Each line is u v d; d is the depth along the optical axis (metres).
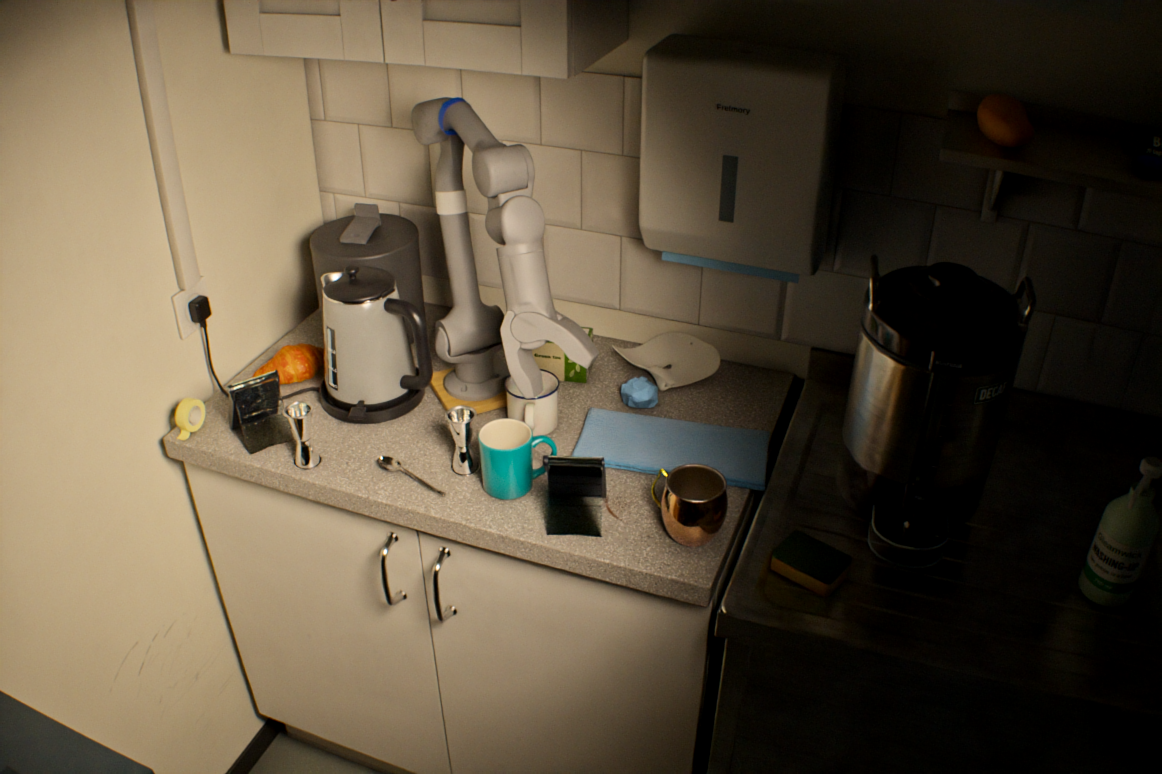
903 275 1.389
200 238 1.671
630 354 1.824
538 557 1.443
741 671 1.389
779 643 1.304
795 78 1.395
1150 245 1.435
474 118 1.439
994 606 1.318
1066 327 1.559
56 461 1.449
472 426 1.522
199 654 1.888
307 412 1.551
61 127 1.324
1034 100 1.404
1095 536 1.295
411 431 1.654
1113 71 1.335
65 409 1.449
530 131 1.739
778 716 1.388
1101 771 1.226
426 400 1.730
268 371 1.756
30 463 1.398
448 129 1.512
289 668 1.922
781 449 1.611
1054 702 1.188
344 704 1.915
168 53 1.492
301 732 2.176
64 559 1.498
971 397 1.295
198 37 1.547
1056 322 1.561
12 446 1.358
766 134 1.454
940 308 1.293
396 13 1.430
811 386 1.765
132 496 1.632
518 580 1.530
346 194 1.955
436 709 1.801
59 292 1.392
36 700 1.475
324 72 1.825
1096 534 1.292
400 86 1.784
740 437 1.622
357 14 1.454
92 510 1.544
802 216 1.501
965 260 1.569
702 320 1.811
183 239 1.602
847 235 1.625
